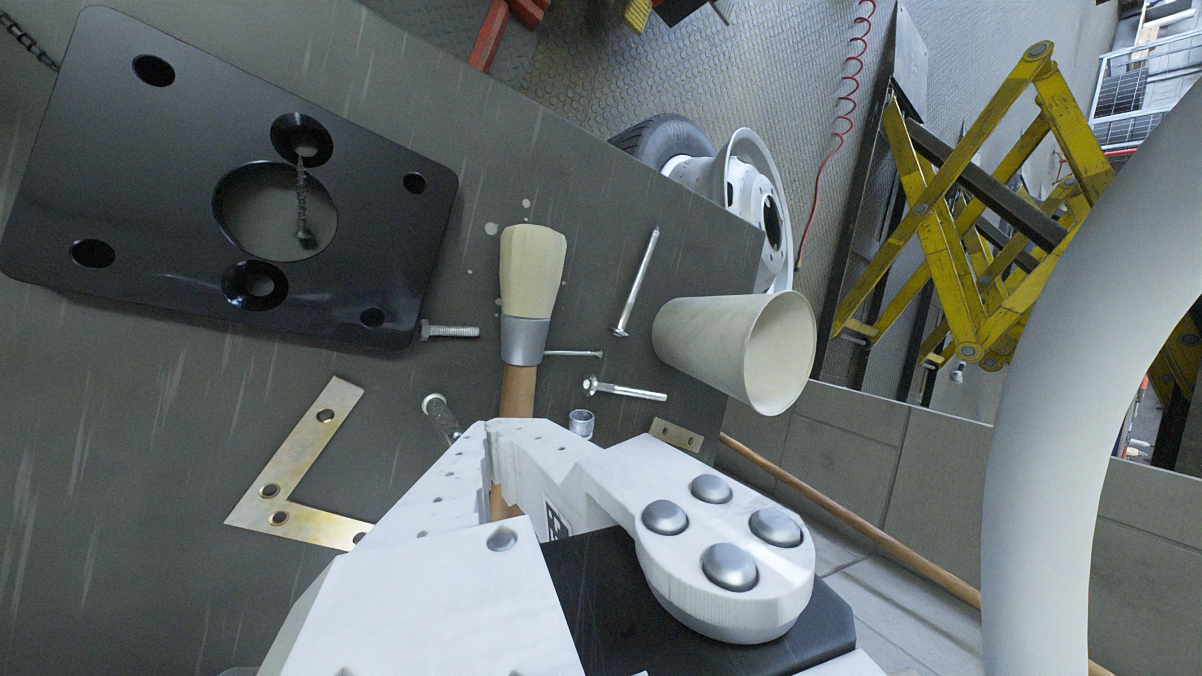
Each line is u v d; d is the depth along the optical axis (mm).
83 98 122
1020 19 3009
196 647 167
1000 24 2765
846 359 2113
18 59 122
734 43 1303
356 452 191
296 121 154
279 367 170
